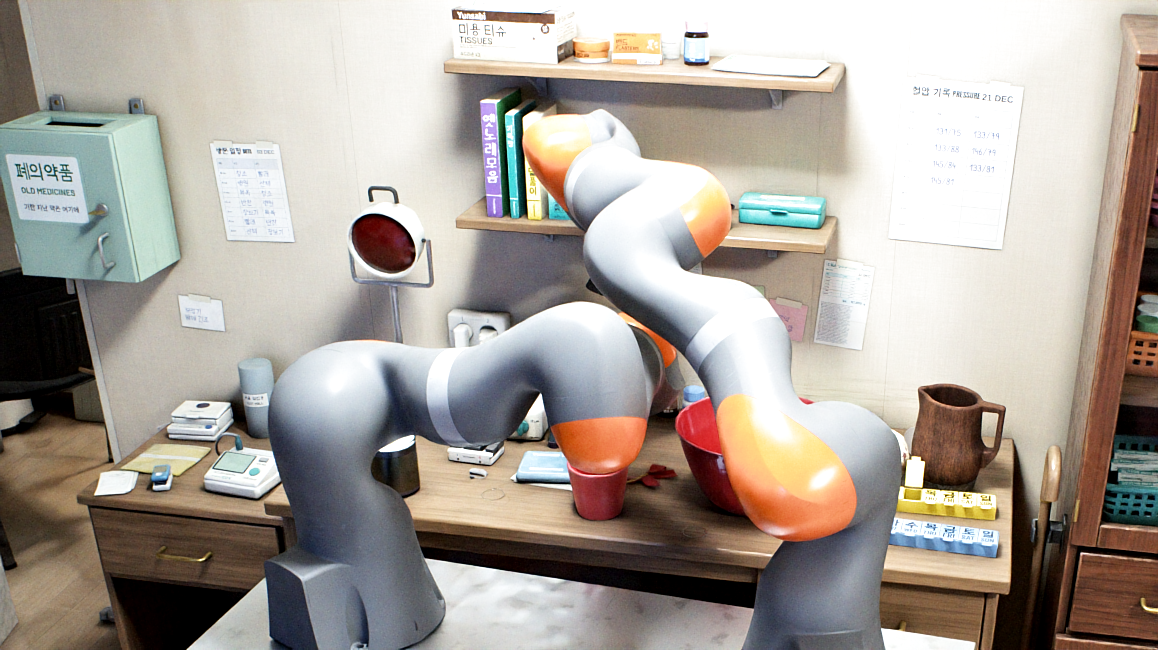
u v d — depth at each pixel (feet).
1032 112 7.913
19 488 13.188
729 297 6.004
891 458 5.885
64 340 11.328
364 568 6.599
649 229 6.112
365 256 8.459
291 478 6.306
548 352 5.738
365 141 8.712
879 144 8.158
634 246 6.108
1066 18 7.635
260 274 9.300
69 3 8.607
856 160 8.228
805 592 6.058
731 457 5.815
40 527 12.521
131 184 8.681
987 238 8.306
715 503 7.848
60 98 8.912
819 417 5.771
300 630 6.618
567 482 8.163
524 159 8.211
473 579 7.378
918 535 7.568
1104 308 7.226
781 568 6.172
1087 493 7.676
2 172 8.646
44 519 12.655
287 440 6.182
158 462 9.188
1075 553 7.941
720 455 7.459
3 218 13.868
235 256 9.268
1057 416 8.780
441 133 8.600
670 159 8.425
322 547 6.544
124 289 9.545
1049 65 7.772
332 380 6.183
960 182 8.174
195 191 9.087
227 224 9.156
